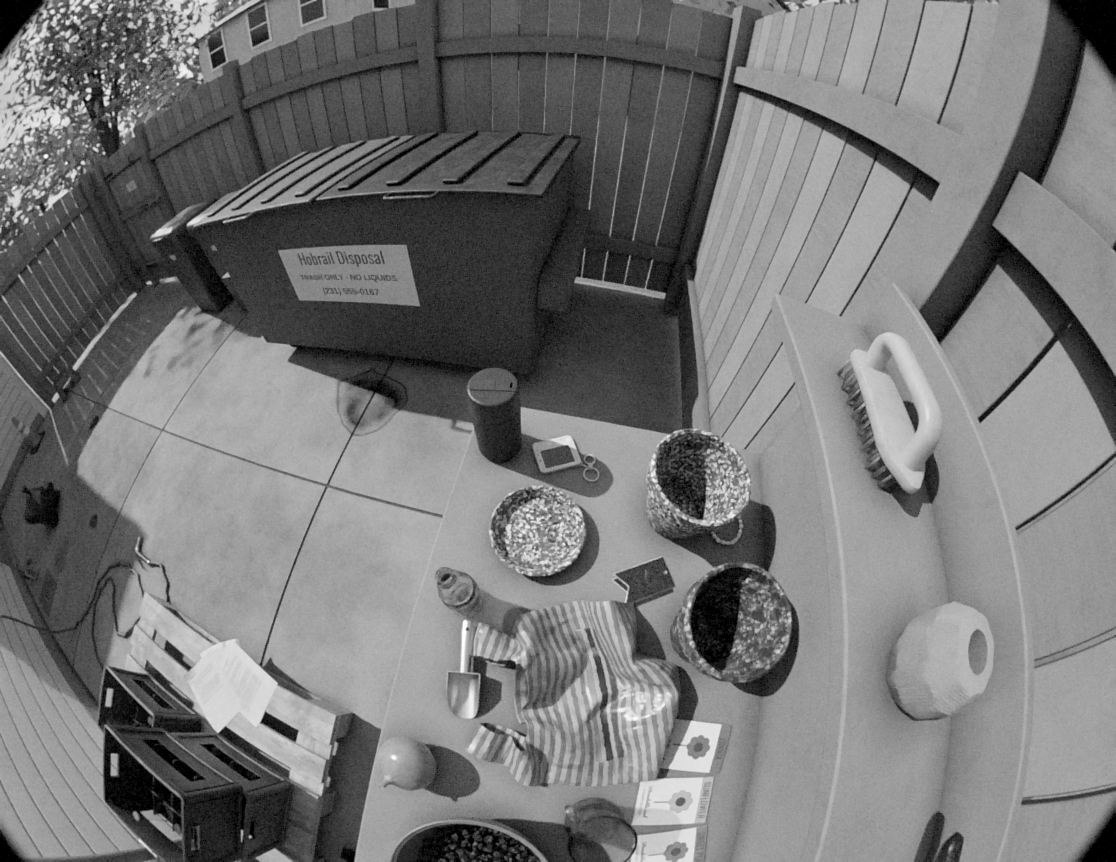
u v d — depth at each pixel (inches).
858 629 7.77
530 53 47.95
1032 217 4.59
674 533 22.17
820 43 17.35
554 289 54.15
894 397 10.80
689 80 47.35
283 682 41.74
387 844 12.50
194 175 67.17
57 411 66.62
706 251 64.90
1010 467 8.06
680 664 19.61
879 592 8.31
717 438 21.72
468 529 23.84
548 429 28.23
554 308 57.15
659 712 16.64
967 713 5.04
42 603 32.38
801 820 9.60
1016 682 3.69
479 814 14.39
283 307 63.37
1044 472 6.11
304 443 65.56
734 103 45.17
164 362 78.40
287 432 66.73
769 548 22.97
